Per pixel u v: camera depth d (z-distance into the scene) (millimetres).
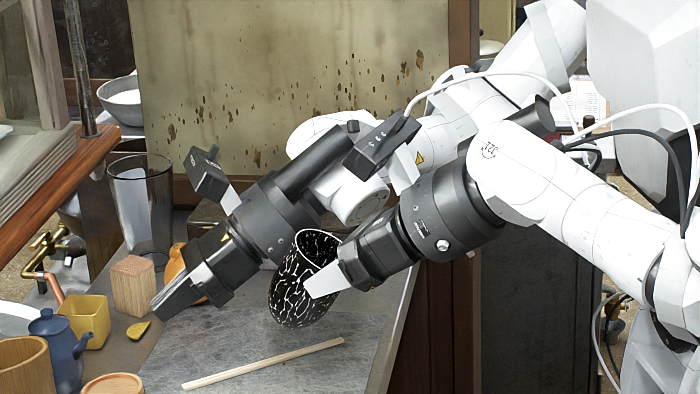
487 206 1137
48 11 1493
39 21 1483
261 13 1674
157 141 1789
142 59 1736
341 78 1694
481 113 1484
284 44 1688
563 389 2435
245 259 1316
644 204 3969
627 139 1367
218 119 1755
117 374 1396
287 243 1327
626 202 1026
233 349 1450
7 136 1551
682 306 939
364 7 1644
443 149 1449
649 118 1261
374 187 1313
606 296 3172
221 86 1732
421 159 1422
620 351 3164
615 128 1398
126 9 4455
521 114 1153
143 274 1519
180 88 1745
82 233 2146
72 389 1382
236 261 1314
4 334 1889
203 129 1767
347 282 1219
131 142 2445
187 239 1734
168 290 1354
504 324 2396
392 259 1187
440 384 1880
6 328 1932
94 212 2005
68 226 2176
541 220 1057
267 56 1700
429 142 1433
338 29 1664
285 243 1325
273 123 1742
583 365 2401
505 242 2319
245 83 1723
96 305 1497
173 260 1535
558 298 2350
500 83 1503
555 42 1481
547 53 1484
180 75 1736
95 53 4553
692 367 1403
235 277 1319
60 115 1536
